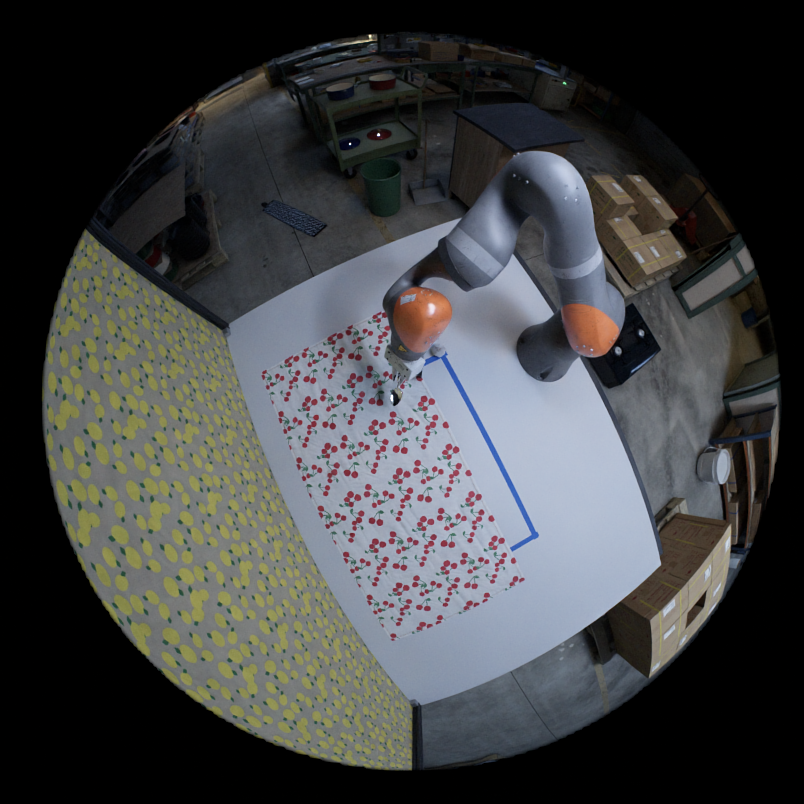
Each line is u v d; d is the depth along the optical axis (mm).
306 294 1104
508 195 465
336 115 2091
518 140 1268
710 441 1770
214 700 217
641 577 896
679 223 1943
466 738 1370
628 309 1781
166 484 474
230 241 2117
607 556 922
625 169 2349
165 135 1399
